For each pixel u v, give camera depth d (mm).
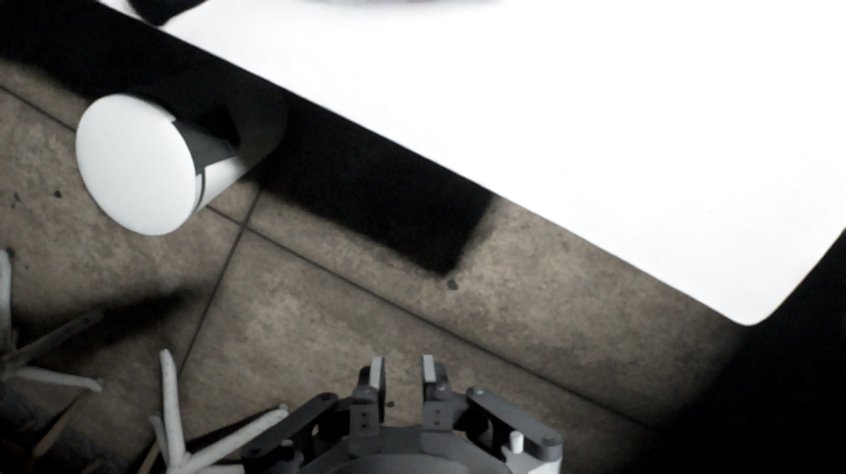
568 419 1441
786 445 1376
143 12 321
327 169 1179
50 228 1447
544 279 1221
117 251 1432
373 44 309
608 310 1233
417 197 1174
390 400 1520
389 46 308
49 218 1427
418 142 335
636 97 295
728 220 321
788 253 323
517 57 298
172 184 753
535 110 311
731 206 316
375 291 1325
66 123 1245
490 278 1245
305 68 323
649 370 1304
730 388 1292
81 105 1210
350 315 1379
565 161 323
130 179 760
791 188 301
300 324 1429
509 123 318
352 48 312
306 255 1308
